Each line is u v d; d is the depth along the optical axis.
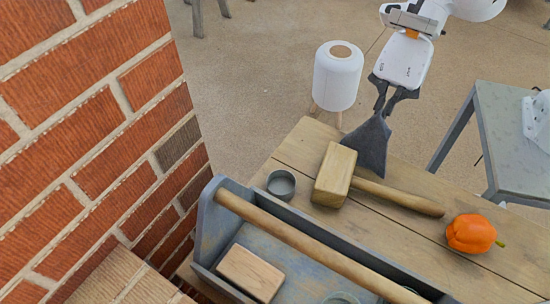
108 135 0.393
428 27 0.551
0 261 0.323
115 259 0.477
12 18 0.246
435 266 0.592
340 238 0.555
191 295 0.841
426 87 2.048
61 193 0.362
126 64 0.372
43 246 0.367
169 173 0.537
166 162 0.514
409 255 0.606
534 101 0.778
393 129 1.821
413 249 0.613
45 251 0.377
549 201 0.663
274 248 0.603
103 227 0.448
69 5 0.283
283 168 0.727
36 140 0.309
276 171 0.690
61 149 0.339
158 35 0.391
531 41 2.433
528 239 0.622
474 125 1.851
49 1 0.265
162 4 0.375
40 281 0.387
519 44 2.398
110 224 0.459
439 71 2.153
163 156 0.501
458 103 1.963
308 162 0.738
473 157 1.706
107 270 0.466
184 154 0.554
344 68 1.479
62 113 0.326
